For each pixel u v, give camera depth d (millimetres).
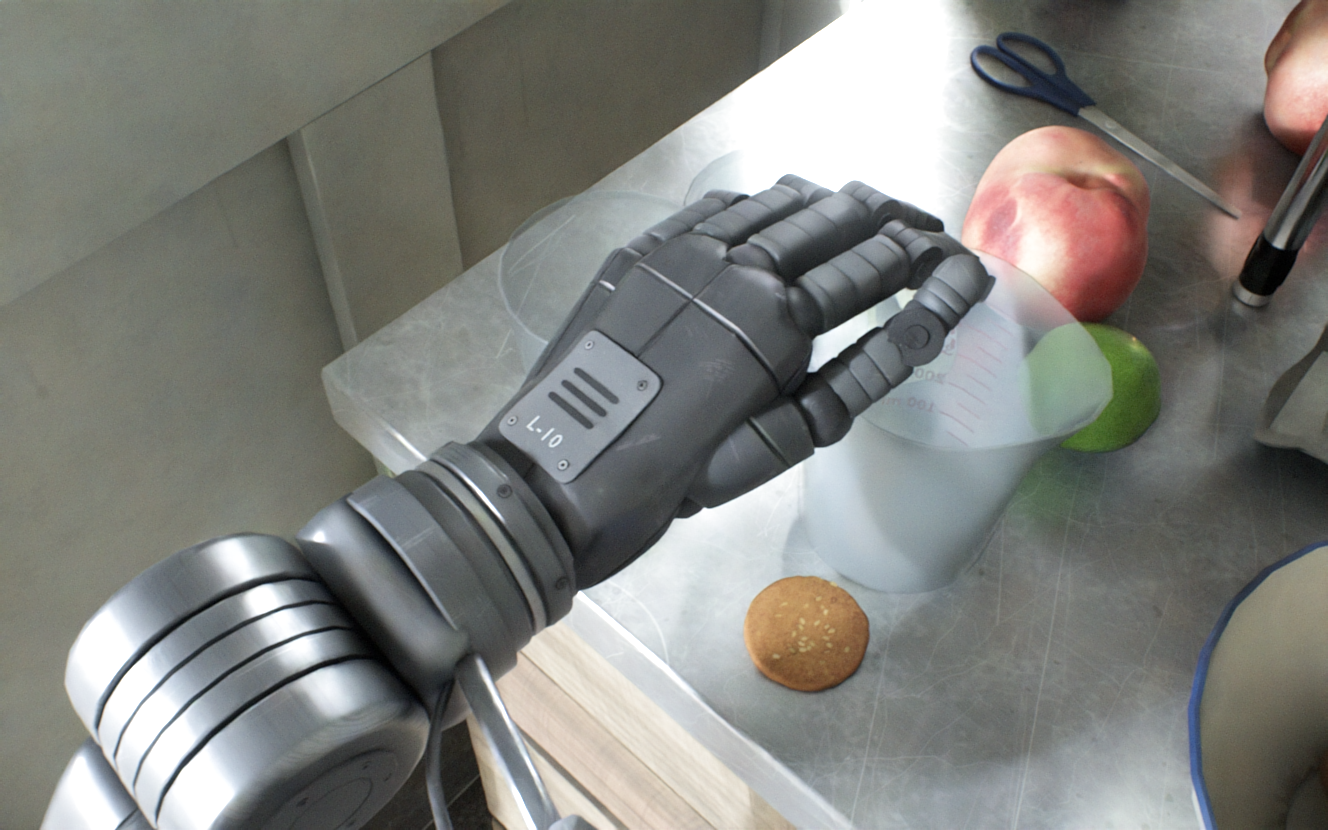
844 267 376
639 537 365
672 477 361
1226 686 473
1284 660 493
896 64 740
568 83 869
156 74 593
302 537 356
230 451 807
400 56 708
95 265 647
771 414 368
